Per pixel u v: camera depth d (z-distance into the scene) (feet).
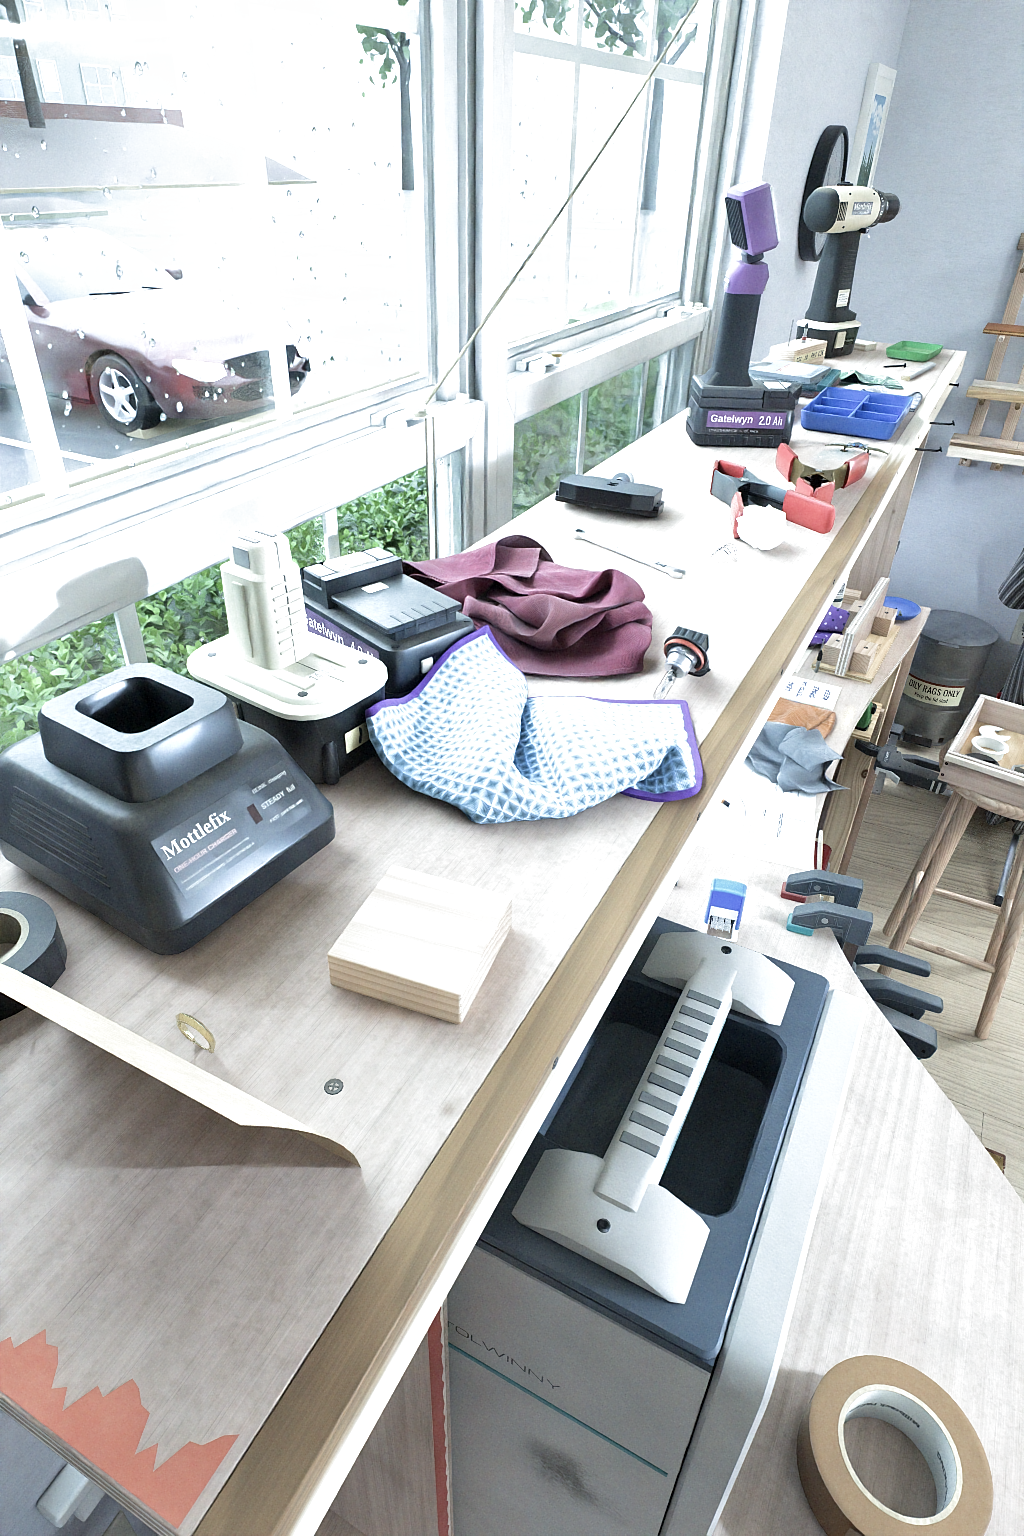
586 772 1.645
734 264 3.420
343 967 1.267
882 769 6.641
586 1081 1.651
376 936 1.296
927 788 6.558
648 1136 1.365
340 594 1.966
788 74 5.434
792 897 3.867
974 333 8.778
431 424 3.389
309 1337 0.921
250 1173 1.064
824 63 6.049
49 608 2.154
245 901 1.387
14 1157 1.073
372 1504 1.939
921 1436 2.233
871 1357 2.282
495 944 1.331
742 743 1.931
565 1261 1.255
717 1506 1.350
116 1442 0.844
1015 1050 6.650
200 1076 0.955
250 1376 0.891
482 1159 1.086
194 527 2.487
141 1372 0.892
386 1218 1.024
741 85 5.286
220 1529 0.794
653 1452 1.361
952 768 5.814
